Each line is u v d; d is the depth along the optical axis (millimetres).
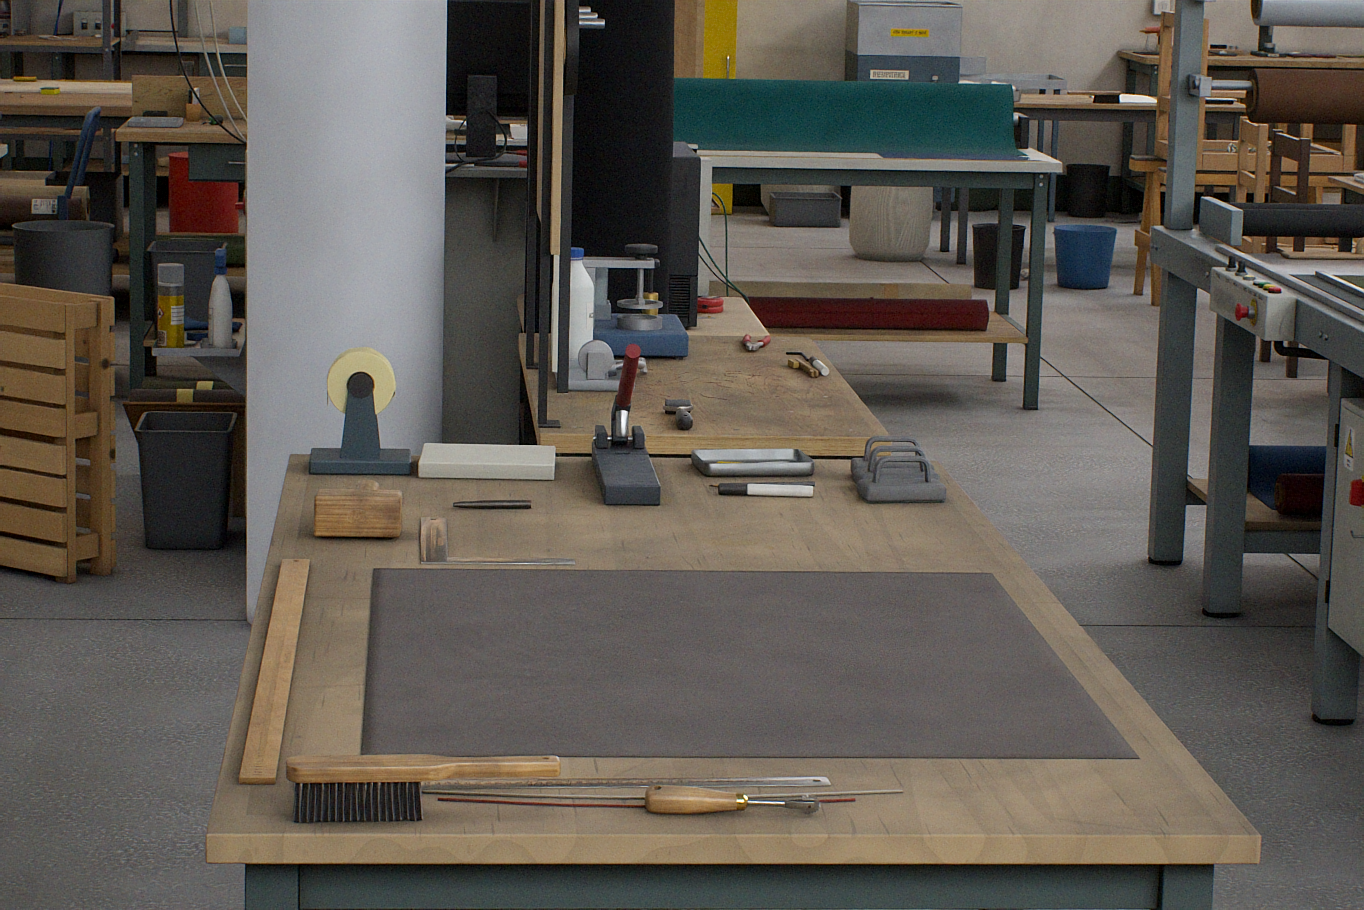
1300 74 8423
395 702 3548
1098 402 11437
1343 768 6783
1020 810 3201
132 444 10167
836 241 16215
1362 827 6362
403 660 3736
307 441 7621
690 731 3459
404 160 7557
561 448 5562
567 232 5751
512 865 3138
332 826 3093
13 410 8212
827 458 5649
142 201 10888
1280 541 8133
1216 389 8078
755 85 11527
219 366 8543
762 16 17629
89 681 7245
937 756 3384
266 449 7686
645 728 3466
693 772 3307
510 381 8579
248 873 3106
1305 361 12537
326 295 7554
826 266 15180
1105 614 8148
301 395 7608
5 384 8217
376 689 3602
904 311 11279
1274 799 6541
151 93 11411
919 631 3941
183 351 8260
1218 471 8074
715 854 3102
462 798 3185
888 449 4840
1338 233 8323
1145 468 10179
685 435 5575
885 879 3169
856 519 4620
